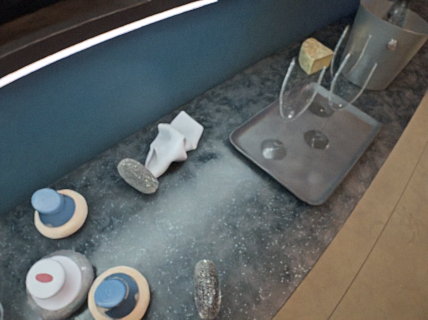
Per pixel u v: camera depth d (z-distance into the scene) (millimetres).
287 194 493
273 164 529
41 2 243
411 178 1664
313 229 454
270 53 780
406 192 1592
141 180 416
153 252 412
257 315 367
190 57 538
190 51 526
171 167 512
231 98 648
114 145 540
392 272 1278
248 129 580
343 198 496
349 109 643
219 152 543
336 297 1197
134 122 540
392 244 1374
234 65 679
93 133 477
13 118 342
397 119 652
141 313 335
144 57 451
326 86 709
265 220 458
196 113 608
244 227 448
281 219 462
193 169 513
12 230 411
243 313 368
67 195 414
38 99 354
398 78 775
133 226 435
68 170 486
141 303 339
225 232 440
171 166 513
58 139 425
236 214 462
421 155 1803
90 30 226
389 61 622
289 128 594
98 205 453
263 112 604
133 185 449
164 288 381
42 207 364
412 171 1701
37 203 363
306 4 742
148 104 537
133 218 444
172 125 559
